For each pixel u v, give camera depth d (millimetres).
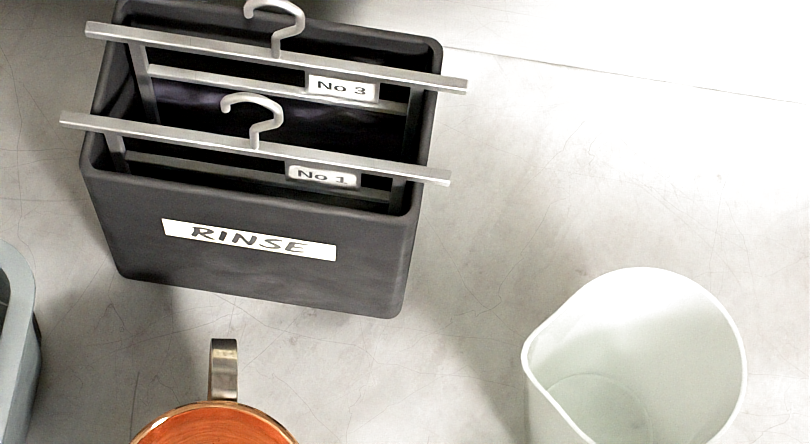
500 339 835
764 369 837
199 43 710
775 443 824
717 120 883
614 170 869
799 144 881
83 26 881
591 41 855
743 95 888
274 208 695
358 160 696
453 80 711
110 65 712
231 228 729
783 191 871
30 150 855
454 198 859
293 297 818
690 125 881
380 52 736
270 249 749
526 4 827
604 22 833
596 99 883
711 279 852
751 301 849
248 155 699
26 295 710
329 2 857
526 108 879
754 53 840
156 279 824
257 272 787
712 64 859
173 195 699
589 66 884
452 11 846
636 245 856
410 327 834
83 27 880
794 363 839
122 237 766
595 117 879
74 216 844
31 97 865
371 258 741
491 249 851
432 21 861
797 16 421
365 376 825
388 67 711
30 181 849
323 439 813
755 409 830
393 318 835
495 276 846
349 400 820
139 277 825
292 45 743
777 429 827
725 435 824
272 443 733
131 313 829
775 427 827
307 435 813
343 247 732
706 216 864
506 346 834
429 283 843
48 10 883
